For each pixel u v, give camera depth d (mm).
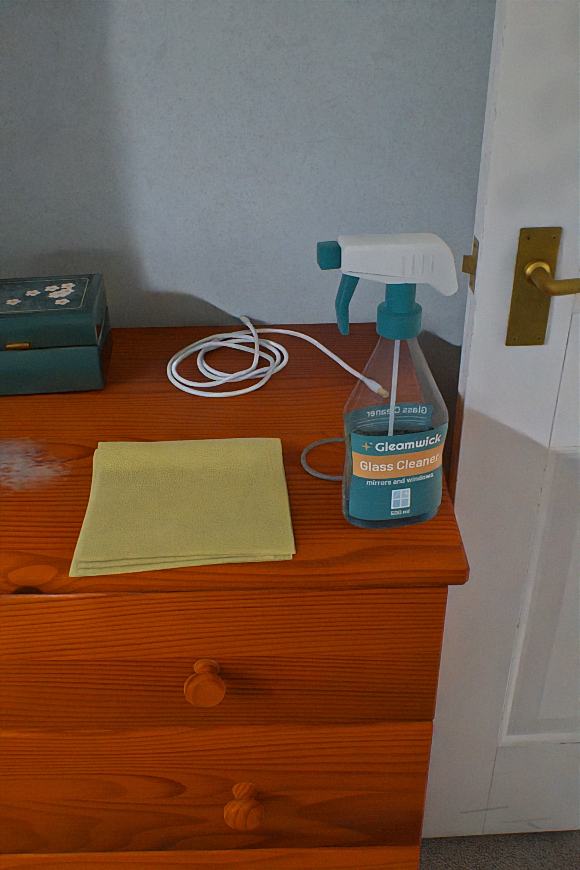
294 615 699
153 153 955
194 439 826
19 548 693
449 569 666
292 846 877
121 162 960
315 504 735
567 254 855
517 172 808
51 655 721
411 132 946
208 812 843
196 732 778
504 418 958
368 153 958
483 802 1348
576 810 1371
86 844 871
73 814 843
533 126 785
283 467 774
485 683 1196
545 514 1046
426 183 977
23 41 892
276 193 981
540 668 1193
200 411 871
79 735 778
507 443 976
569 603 1124
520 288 867
